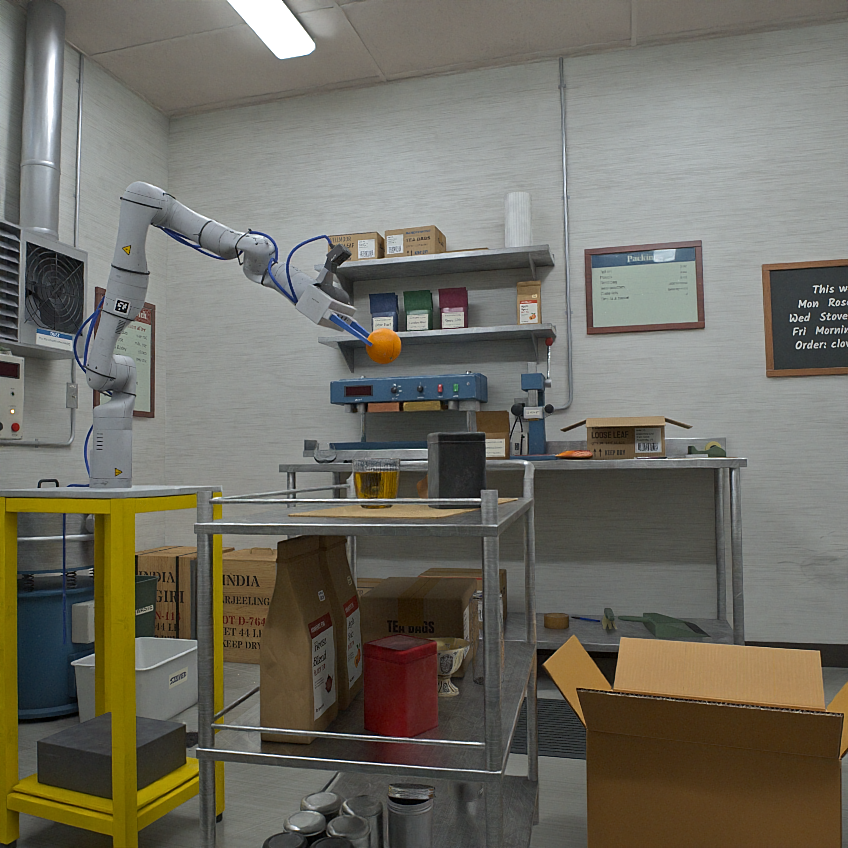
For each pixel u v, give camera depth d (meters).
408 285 3.699
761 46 3.310
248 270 1.723
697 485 3.300
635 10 3.156
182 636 3.464
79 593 2.710
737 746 1.467
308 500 1.036
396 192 3.739
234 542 3.885
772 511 3.213
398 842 1.295
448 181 3.670
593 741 1.597
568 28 3.306
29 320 2.931
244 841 1.752
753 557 3.225
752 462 3.244
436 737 1.083
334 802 1.321
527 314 3.382
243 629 3.367
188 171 4.065
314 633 1.098
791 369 3.203
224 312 3.963
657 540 3.334
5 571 1.719
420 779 1.635
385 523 1.019
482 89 3.646
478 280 3.607
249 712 1.201
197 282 4.016
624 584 3.363
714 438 3.271
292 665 1.074
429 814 1.311
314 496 3.778
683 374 3.338
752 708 1.373
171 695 2.622
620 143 3.458
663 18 3.226
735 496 2.717
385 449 3.336
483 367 3.580
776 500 3.211
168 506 1.725
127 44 3.365
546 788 2.026
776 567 3.198
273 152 3.932
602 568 3.392
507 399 3.543
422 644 1.114
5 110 2.987
